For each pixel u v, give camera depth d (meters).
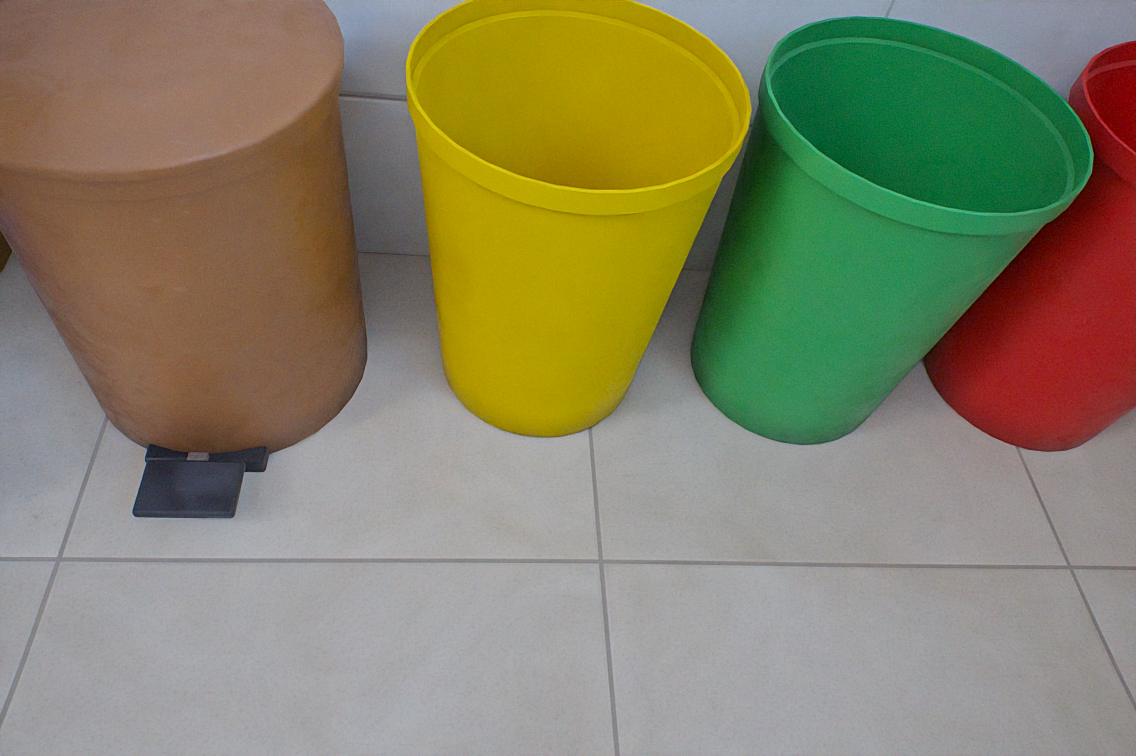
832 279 0.634
